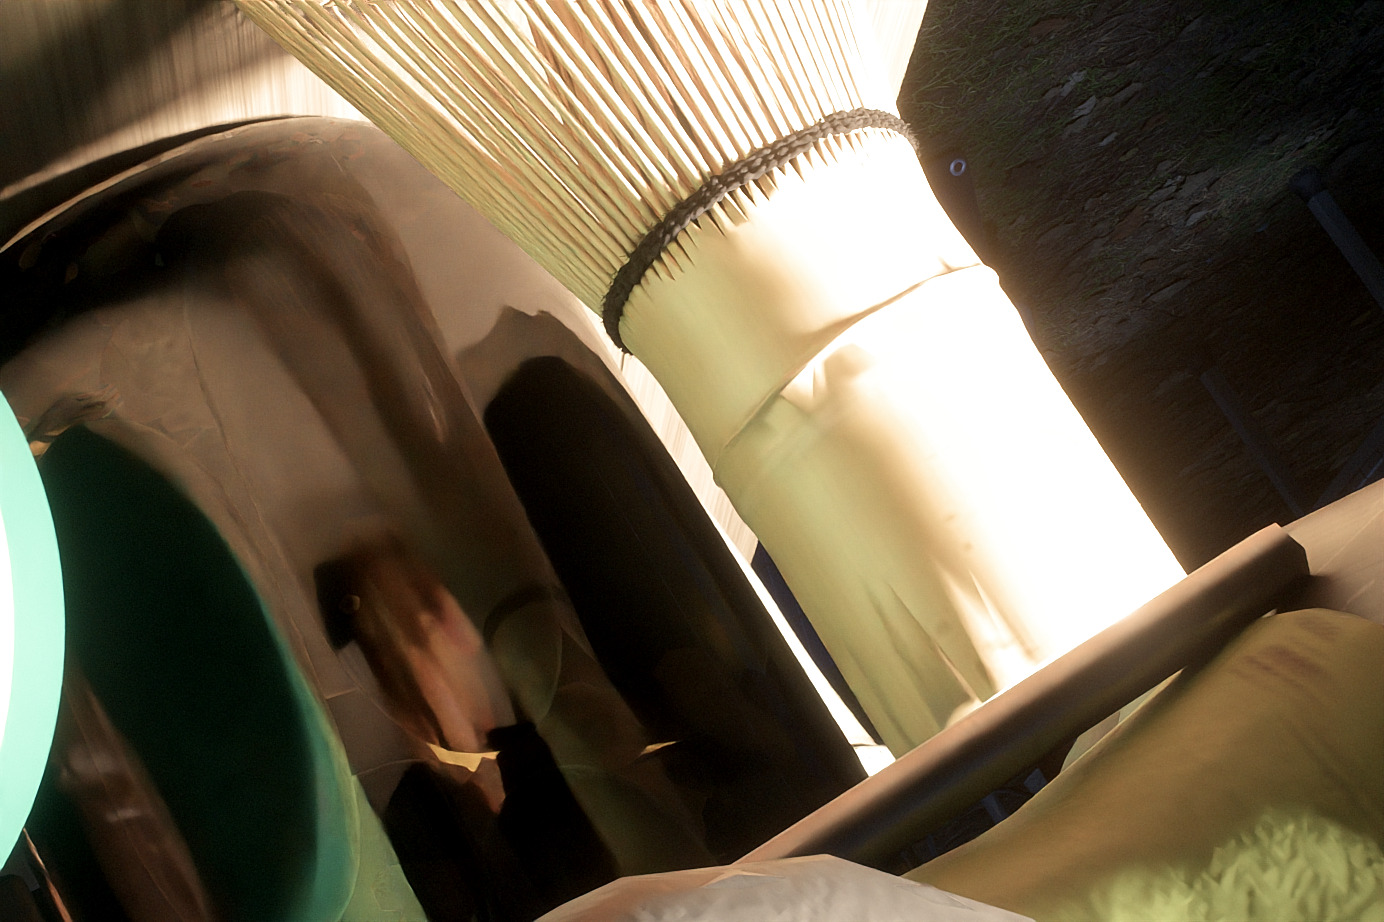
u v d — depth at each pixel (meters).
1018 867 0.066
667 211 0.247
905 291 0.243
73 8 0.277
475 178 0.259
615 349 0.435
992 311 0.247
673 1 0.246
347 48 0.261
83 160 0.303
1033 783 6.269
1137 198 3.125
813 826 0.068
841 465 0.240
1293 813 0.066
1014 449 0.238
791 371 0.242
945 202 2.700
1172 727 0.070
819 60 0.250
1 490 0.238
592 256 0.253
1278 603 0.074
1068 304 3.333
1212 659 0.073
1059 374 3.576
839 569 0.241
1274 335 4.001
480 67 0.251
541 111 0.249
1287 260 3.688
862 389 0.240
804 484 0.242
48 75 0.285
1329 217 3.369
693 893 0.055
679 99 0.246
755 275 0.244
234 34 0.297
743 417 0.245
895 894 0.057
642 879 0.056
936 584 0.235
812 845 0.068
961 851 0.069
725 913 0.055
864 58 0.256
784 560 0.247
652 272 0.249
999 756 0.070
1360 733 0.067
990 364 0.242
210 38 0.295
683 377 0.251
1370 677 0.068
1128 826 0.066
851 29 0.256
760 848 0.068
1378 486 0.077
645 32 0.276
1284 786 0.067
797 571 0.246
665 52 0.246
